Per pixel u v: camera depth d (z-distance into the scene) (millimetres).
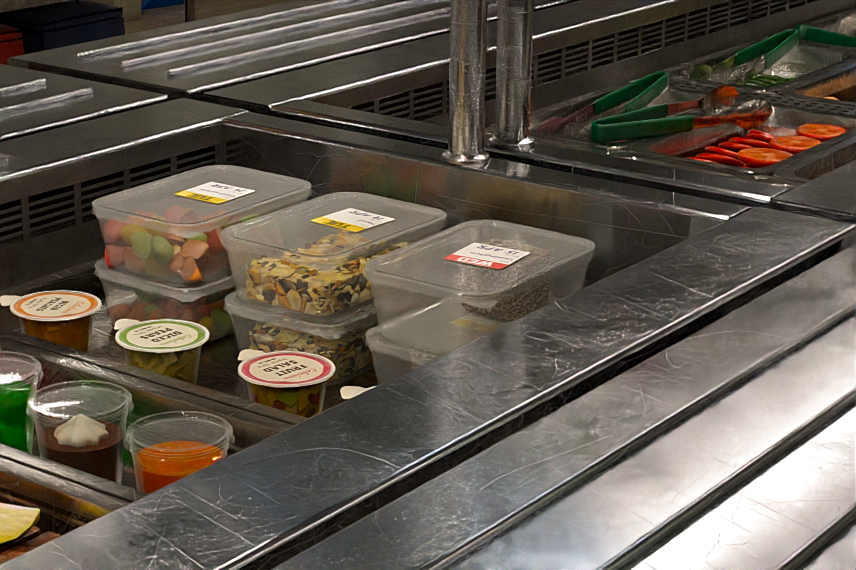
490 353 1216
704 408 1133
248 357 1465
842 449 1078
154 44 2169
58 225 1692
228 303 1671
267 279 1529
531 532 967
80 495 1230
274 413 1370
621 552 934
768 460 1054
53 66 2047
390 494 1027
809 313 1303
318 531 979
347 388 1402
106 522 969
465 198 1675
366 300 1641
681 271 1388
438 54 2142
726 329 1268
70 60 2075
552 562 935
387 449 1064
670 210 1557
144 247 1591
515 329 1260
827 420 1119
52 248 1673
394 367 1568
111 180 1717
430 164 1688
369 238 1750
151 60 2078
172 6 7332
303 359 1461
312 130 1784
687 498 1010
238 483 1017
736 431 1100
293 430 1088
